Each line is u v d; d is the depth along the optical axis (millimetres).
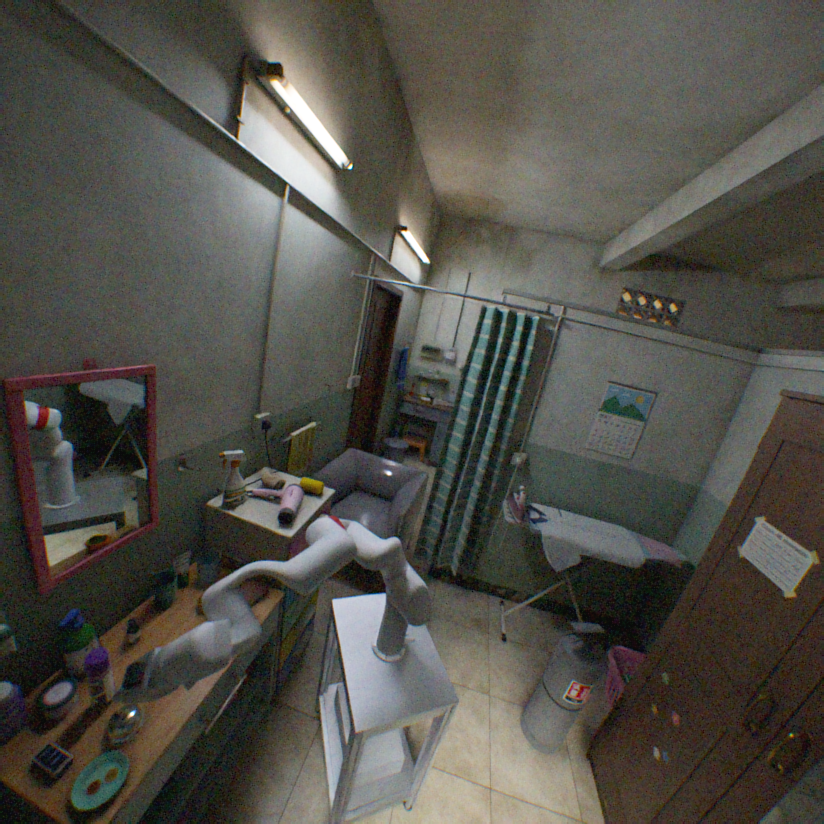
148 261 766
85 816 531
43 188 534
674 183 2190
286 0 916
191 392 1015
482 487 2129
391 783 1078
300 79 1081
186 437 1037
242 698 1113
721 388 1711
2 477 578
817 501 760
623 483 1941
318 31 1090
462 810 1131
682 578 1788
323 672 1286
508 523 2108
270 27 894
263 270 1201
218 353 1090
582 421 1923
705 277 3559
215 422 1158
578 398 1902
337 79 1283
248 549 1173
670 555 1713
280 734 1256
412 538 2790
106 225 652
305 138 1206
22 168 500
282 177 1129
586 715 1562
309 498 1365
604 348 1812
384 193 2127
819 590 702
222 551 1208
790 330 3459
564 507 2055
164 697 747
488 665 1759
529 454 2036
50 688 665
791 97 1300
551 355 1887
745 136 1592
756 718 750
